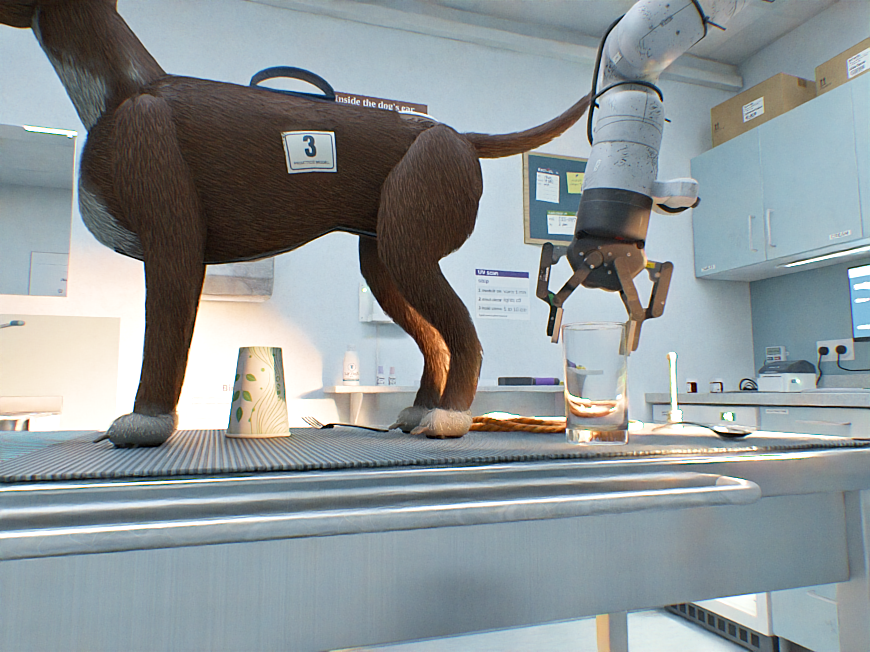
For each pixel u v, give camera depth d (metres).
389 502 0.472
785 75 2.565
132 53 0.699
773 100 2.584
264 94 0.737
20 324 1.883
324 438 0.755
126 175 0.654
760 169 2.573
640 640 2.337
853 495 0.685
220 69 2.321
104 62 0.683
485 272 2.575
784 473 0.595
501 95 2.690
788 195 2.441
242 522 0.391
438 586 0.539
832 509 0.687
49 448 0.633
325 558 0.511
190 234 0.667
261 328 2.272
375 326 2.408
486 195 2.618
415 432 0.735
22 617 0.442
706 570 0.627
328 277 2.370
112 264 2.137
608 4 2.639
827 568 0.676
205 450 0.604
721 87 3.068
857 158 2.180
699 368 2.874
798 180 2.401
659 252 2.869
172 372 0.653
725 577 0.633
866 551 0.671
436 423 0.730
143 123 0.663
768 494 0.587
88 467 0.469
